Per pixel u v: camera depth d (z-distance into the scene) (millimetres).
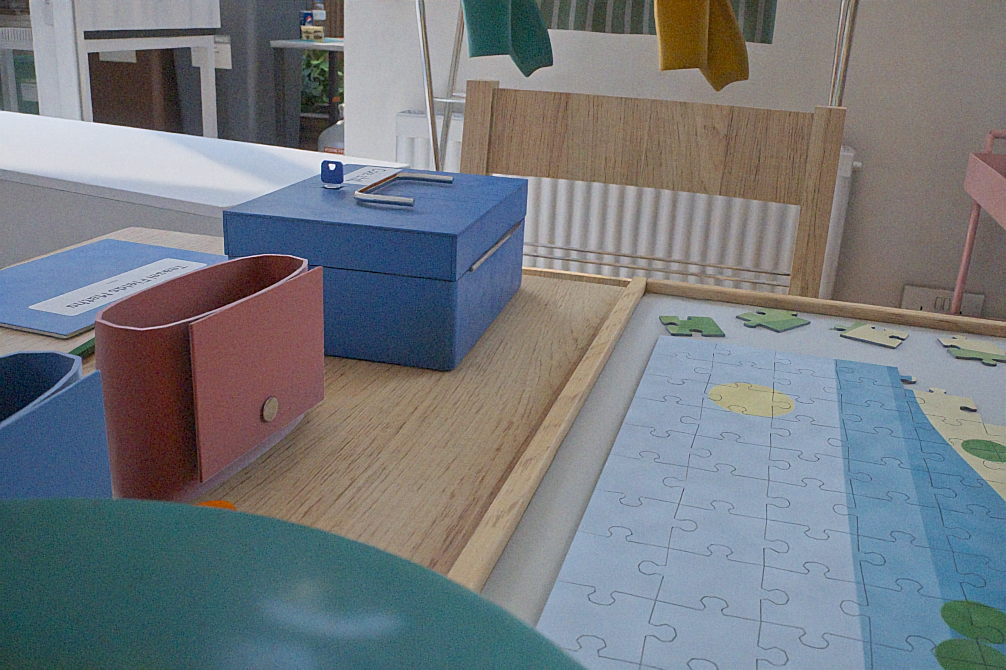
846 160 1676
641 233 1826
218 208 1153
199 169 1382
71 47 2417
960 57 1668
